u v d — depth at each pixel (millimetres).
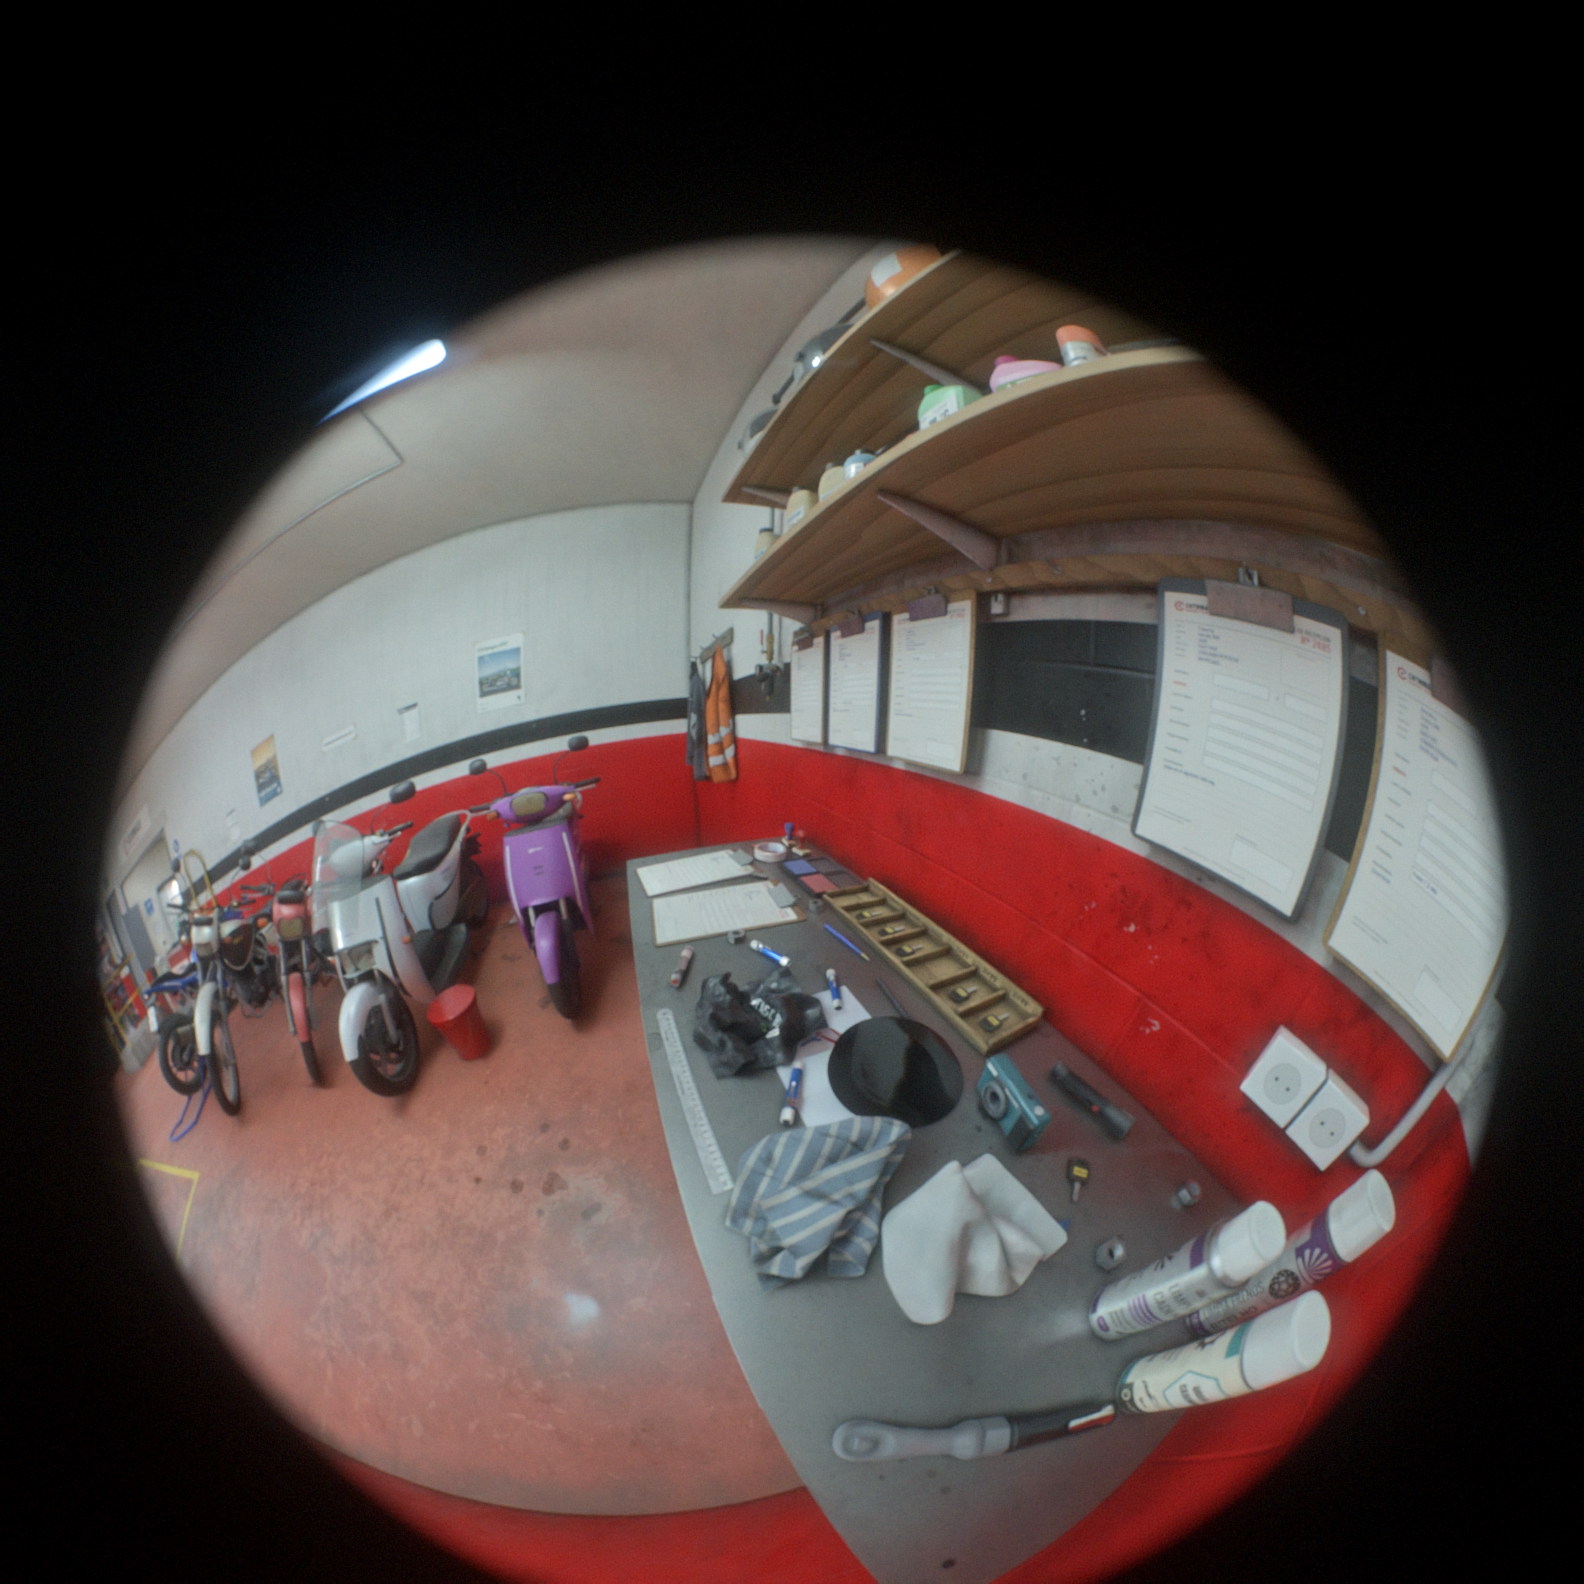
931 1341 223
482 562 1418
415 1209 778
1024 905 593
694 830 3397
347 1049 857
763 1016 580
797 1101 469
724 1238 318
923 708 629
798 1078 485
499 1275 711
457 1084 1314
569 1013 1587
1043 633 399
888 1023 575
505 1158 1081
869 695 759
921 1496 86
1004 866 615
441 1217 799
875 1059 520
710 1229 325
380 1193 757
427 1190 862
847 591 761
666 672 2607
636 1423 438
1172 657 231
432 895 1641
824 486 440
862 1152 369
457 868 1879
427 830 1760
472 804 2407
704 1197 355
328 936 1321
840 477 404
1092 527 239
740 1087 486
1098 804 425
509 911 2746
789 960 710
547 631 2022
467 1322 529
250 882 1220
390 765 1862
